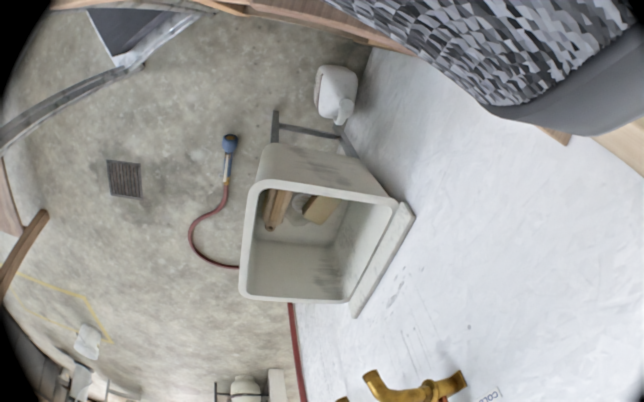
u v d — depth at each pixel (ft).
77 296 4.408
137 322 5.280
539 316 0.861
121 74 1.973
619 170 0.595
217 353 6.586
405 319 1.776
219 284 4.913
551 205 0.901
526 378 0.817
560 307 0.776
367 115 2.918
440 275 1.530
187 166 3.442
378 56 2.815
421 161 1.876
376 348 2.058
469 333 1.216
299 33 2.766
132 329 5.437
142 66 2.400
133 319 5.189
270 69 2.963
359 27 0.502
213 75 2.833
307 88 3.203
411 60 2.117
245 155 3.558
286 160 2.035
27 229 2.481
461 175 1.475
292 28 2.711
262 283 2.413
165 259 4.303
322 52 2.961
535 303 0.898
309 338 3.878
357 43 2.961
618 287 0.550
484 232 1.260
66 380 6.797
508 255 1.092
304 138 3.597
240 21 2.520
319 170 2.049
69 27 1.674
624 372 0.407
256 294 2.298
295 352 2.613
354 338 2.466
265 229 2.792
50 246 3.458
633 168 0.510
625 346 0.448
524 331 0.912
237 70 2.875
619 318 0.512
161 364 6.782
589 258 0.696
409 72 2.138
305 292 2.494
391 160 2.296
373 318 2.196
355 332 2.468
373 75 2.891
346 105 2.509
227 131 3.303
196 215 3.930
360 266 2.398
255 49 2.773
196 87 2.862
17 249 2.107
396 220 1.994
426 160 1.820
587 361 0.580
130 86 2.567
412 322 1.695
